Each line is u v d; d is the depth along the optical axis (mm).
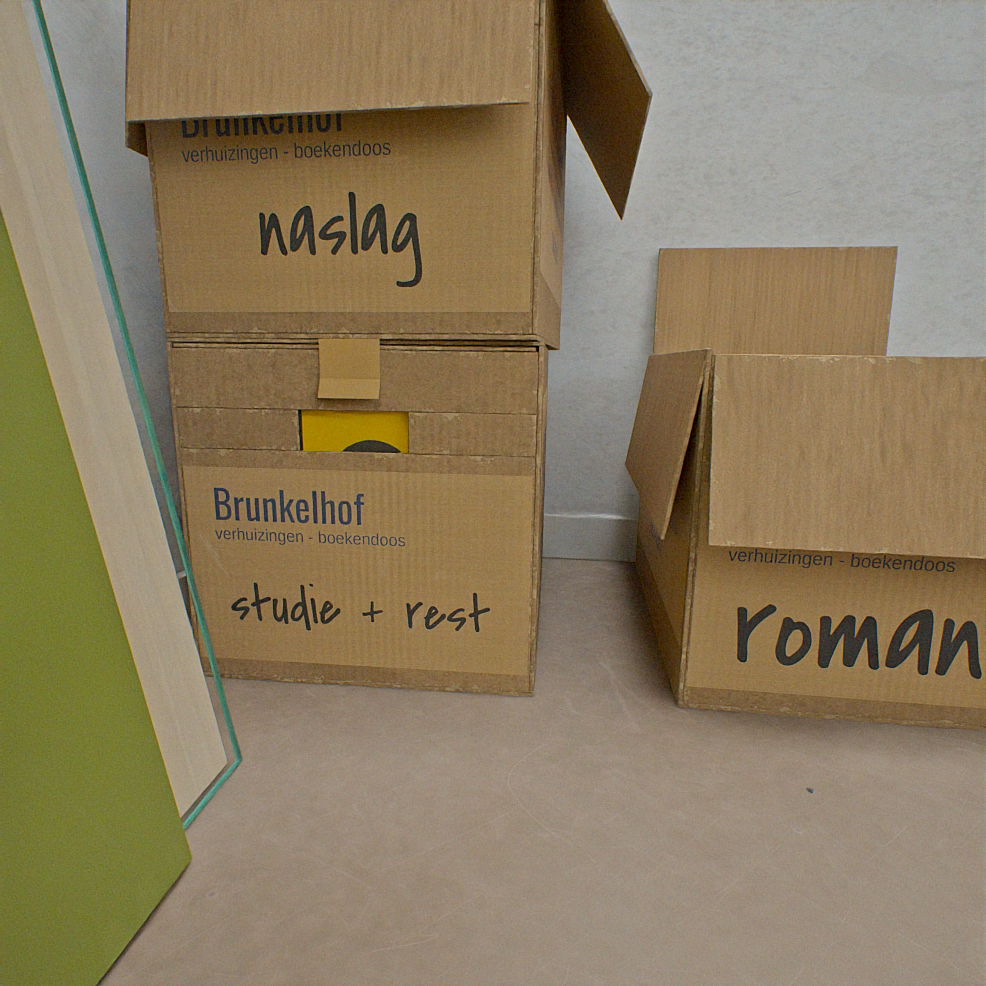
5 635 257
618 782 423
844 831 381
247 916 317
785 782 425
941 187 767
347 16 420
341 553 518
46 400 294
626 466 830
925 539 435
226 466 513
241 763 437
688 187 799
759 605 490
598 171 759
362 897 329
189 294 492
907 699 490
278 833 373
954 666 480
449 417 487
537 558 504
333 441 508
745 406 453
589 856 359
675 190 801
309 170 459
